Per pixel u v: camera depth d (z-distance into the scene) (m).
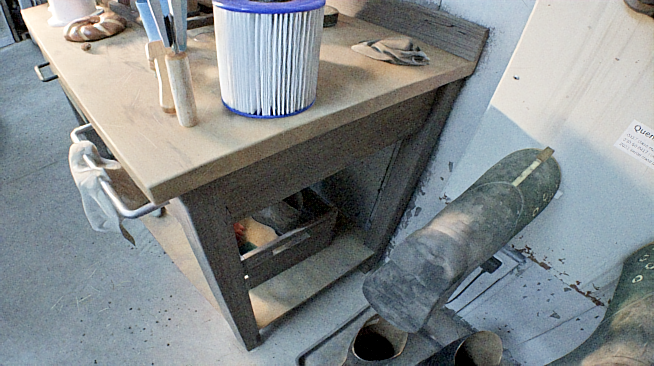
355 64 0.504
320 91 0.436
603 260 0.472
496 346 0.689
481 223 0.332
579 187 0.453
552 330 0.756
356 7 0.660
